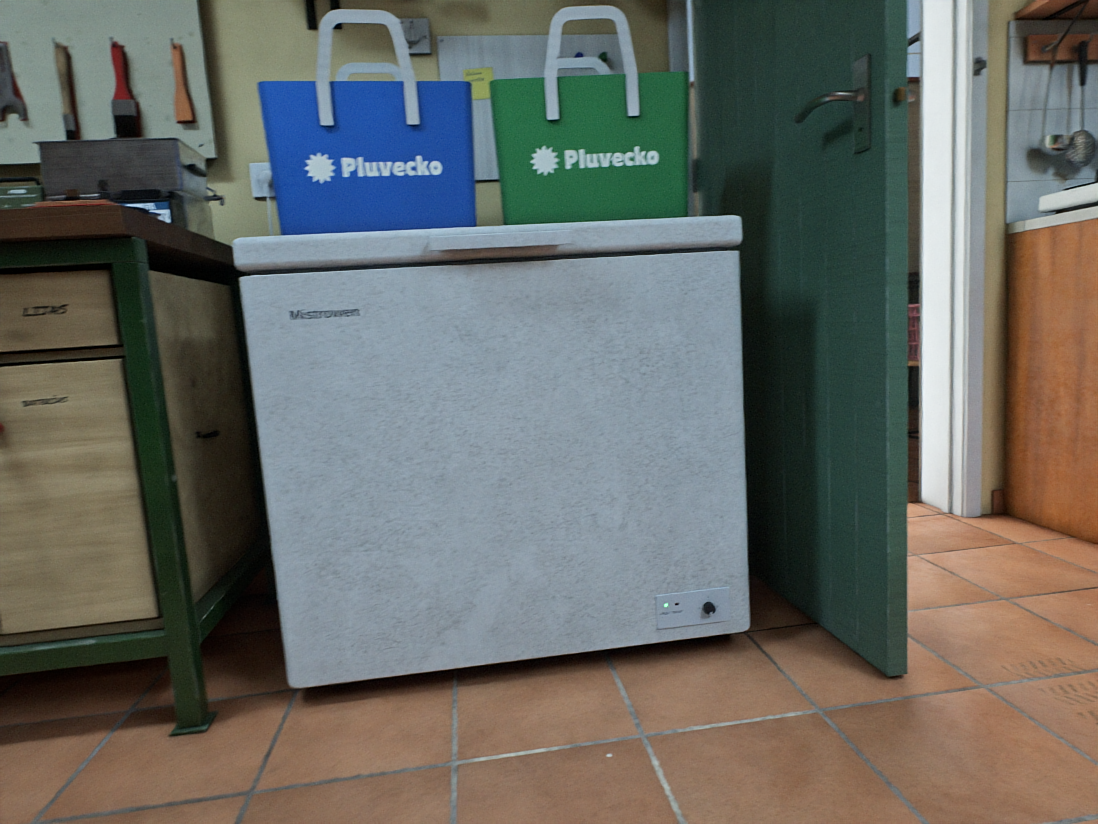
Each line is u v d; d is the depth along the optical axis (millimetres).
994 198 2024
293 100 1283
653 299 1261
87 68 1626
